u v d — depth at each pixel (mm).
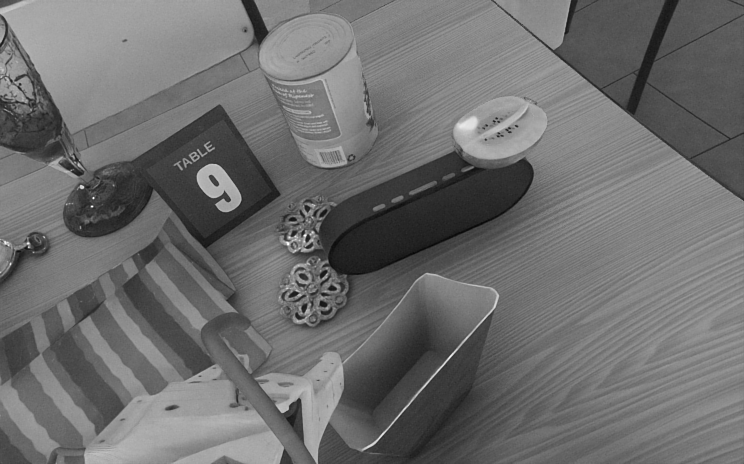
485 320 232
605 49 1470
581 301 344
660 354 317
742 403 297
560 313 342
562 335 335
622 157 395
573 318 339
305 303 383
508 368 331
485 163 311
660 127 1294
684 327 322
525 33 490
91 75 745
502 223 388
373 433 297
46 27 691
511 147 311
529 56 473
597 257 357
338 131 418
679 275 340
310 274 396
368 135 445
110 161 526
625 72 1410
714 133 1253
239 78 553
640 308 334
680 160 383
